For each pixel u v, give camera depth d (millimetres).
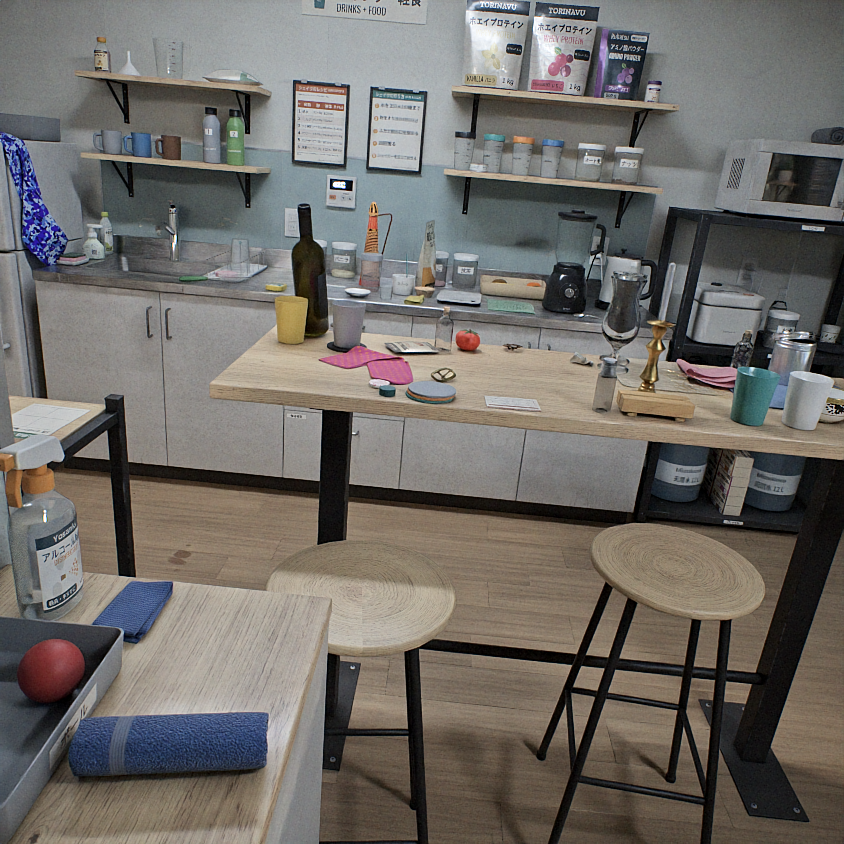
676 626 2324
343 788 1624
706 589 1277
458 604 2337
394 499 2993
